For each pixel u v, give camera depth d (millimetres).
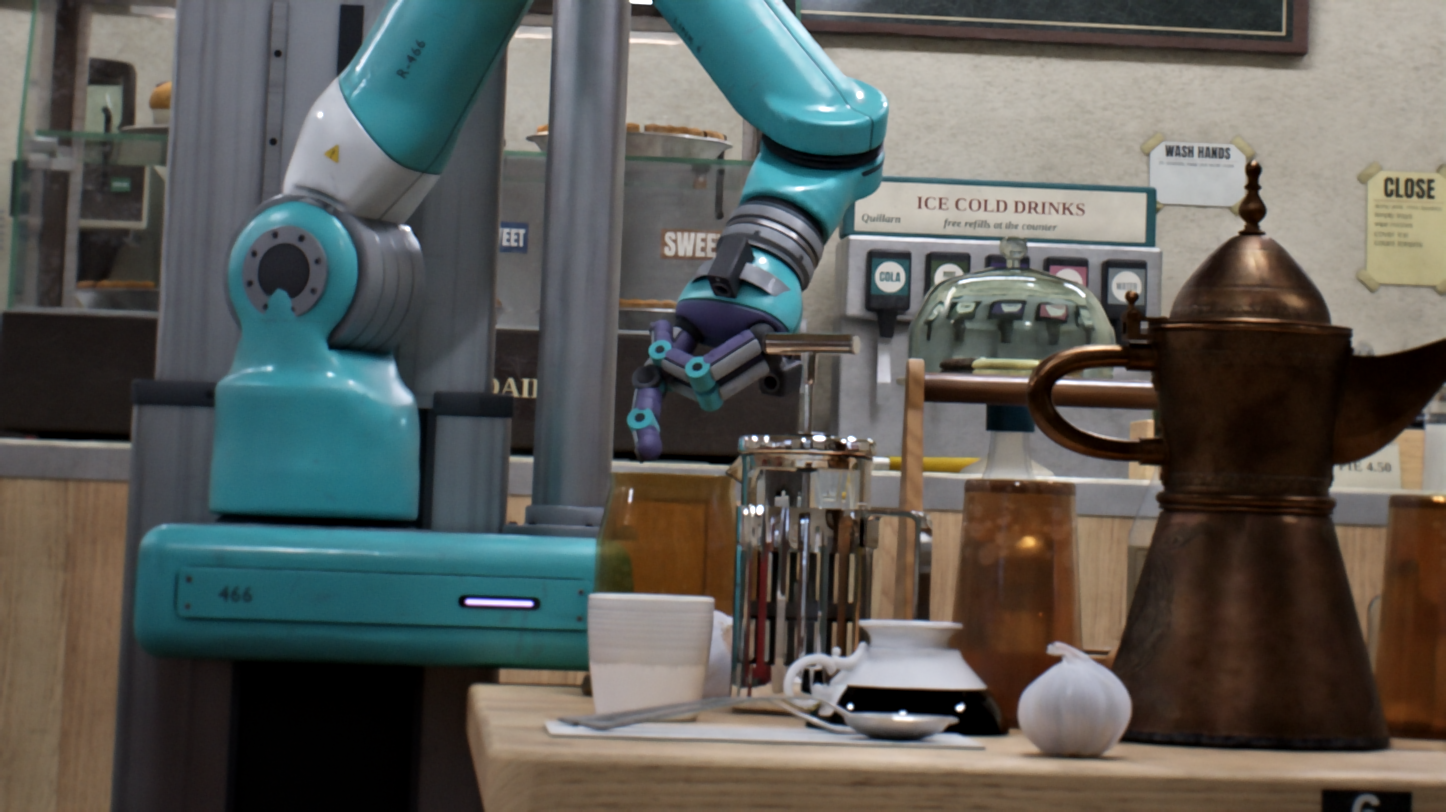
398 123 2561
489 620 2475
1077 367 2066
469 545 2485
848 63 7244
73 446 4623
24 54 7104
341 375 2546
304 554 2470
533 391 4772
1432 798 1798
